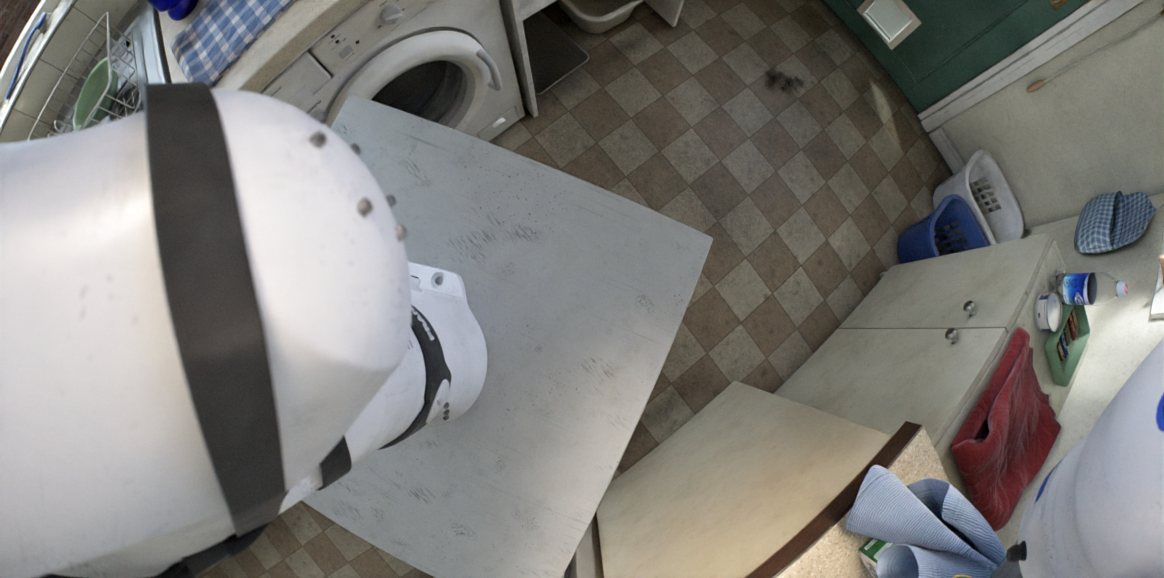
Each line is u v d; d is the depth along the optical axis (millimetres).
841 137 1429
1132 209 555
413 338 285
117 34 518
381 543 409
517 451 420
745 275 1381
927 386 695
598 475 418
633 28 1462
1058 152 857
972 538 249
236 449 63
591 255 438
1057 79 716
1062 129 795
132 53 516
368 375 90
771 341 1362
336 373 80
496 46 964
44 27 342
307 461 91
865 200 1407
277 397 71
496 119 1303
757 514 624
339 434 99
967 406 576
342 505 413
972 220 1136
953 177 1348
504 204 442
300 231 72
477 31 867
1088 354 571
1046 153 914
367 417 207
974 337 664
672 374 1353
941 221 1271
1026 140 979
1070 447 481
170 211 50
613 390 426
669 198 1403
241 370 60
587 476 418
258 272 64
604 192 444
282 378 70
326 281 76
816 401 1024
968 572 222
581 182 445
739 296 1375
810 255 1388
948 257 995
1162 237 408
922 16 1110
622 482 1165
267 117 76
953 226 1332
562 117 1428
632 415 424
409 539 410
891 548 322
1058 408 570
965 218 1161
